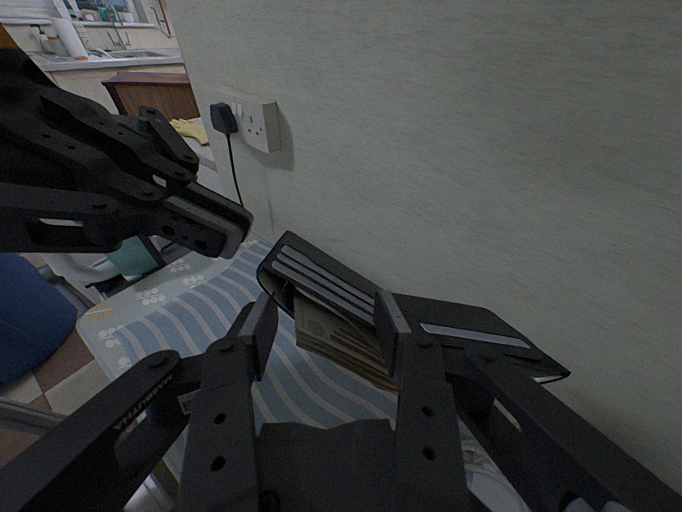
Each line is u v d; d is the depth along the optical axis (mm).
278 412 344
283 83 401
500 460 67
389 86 308
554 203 274
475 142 286
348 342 114
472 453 326
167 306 449
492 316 195
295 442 52
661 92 193
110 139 116
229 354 76
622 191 236
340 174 436
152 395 64
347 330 124
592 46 200
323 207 514
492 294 386
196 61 498
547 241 299
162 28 2501
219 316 443
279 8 337
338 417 345
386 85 310
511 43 226
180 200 118
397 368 91
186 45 490
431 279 445
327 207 506
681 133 198
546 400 62
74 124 114
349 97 347
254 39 388
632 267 264
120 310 438
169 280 492
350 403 358
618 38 191
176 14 459
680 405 312
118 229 104
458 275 405
